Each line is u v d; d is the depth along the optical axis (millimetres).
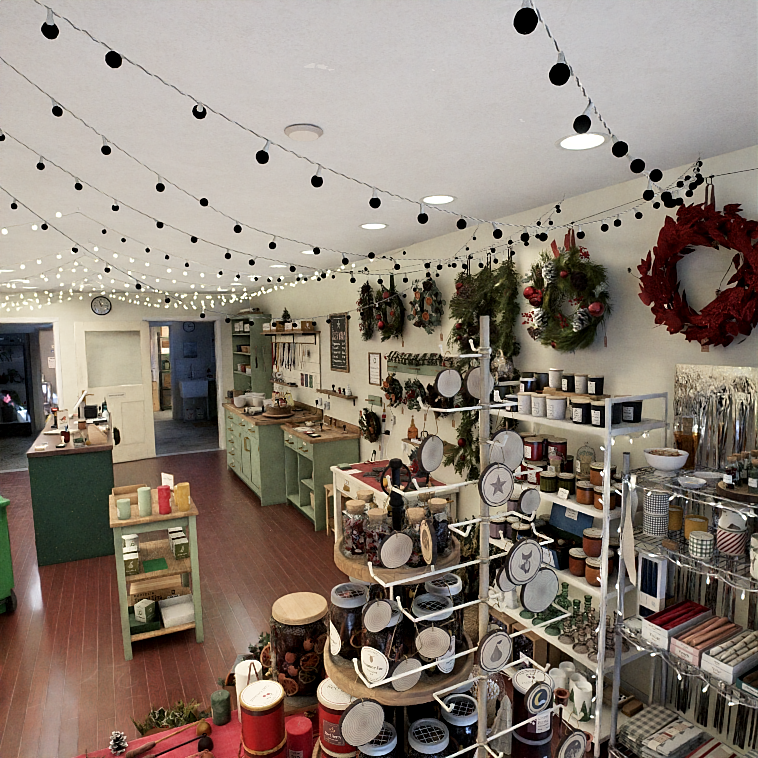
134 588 3234
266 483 5566
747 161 1866
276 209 2793
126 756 1243
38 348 10224
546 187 2436
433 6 1050
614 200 2394
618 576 1998
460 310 3202
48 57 1184
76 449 4130
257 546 4488
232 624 3246
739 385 1936
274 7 1042
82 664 2808
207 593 3651
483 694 888
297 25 1109
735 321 1947
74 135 1670
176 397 11526
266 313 7621
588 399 2133
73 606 3444
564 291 2695
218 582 3819
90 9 1014
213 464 7419
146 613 3036
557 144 1855
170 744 1302
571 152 1951
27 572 3947
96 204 2561
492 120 1650
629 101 1501
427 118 1630
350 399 5142
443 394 849
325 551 4371
